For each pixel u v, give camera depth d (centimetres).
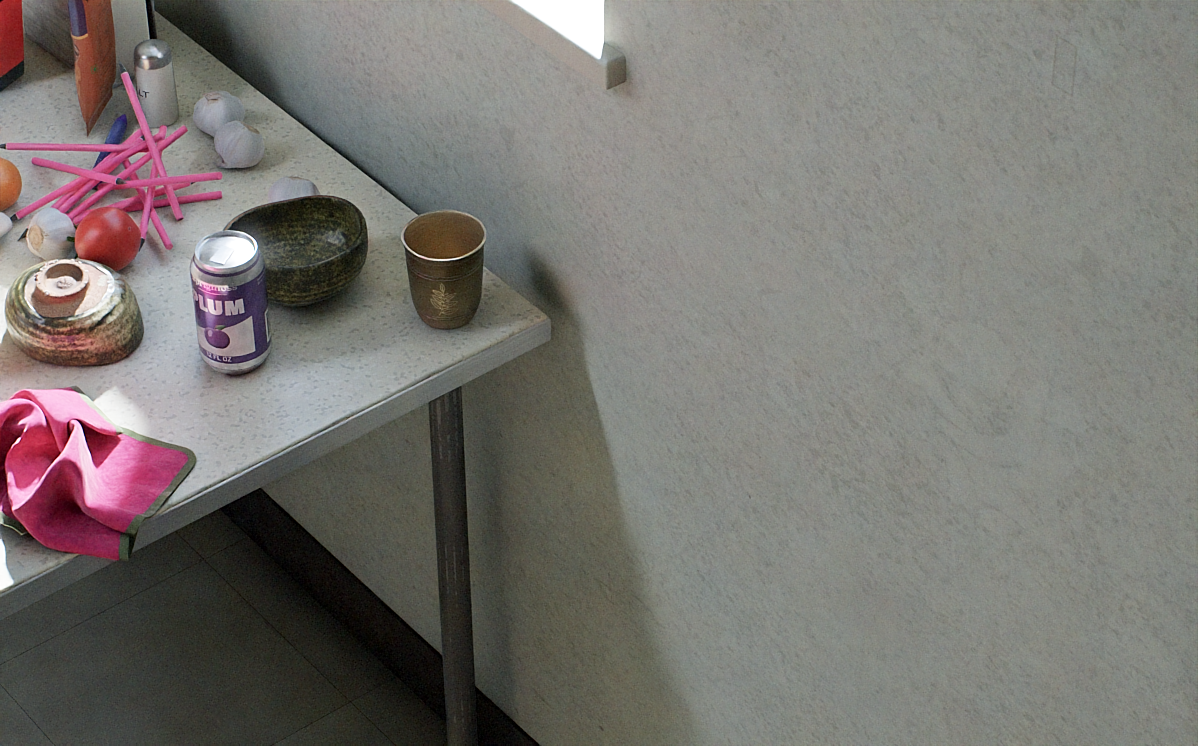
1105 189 201.0
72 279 261.1
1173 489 208.6
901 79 214.2
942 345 224.0
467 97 266.2
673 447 262.9
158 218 274.0
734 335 247.1
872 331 230.7
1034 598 228.0
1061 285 209.3
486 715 318.1
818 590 253.3
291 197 273.1
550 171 259.9
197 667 334.3
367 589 330.1
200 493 247.6
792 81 225.2
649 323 257.3
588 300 264.1
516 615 302.9
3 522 243.0
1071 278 208.0
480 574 305.6
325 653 336.2
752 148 233.3
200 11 303.3
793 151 229.0
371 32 275.6
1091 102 198.3
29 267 271.4
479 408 290.0
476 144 268.5
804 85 224.2
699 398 255.8
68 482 242.5
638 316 258.3
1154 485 210.1
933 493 233.2
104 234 266.6
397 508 315.2
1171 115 192.4
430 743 325.3
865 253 227.0
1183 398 203.5
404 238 260.3
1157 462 208.8
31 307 258.7
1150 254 200.0
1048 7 197.7
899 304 226.2
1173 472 207.8
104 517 241.5
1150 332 203.5
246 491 251.0
